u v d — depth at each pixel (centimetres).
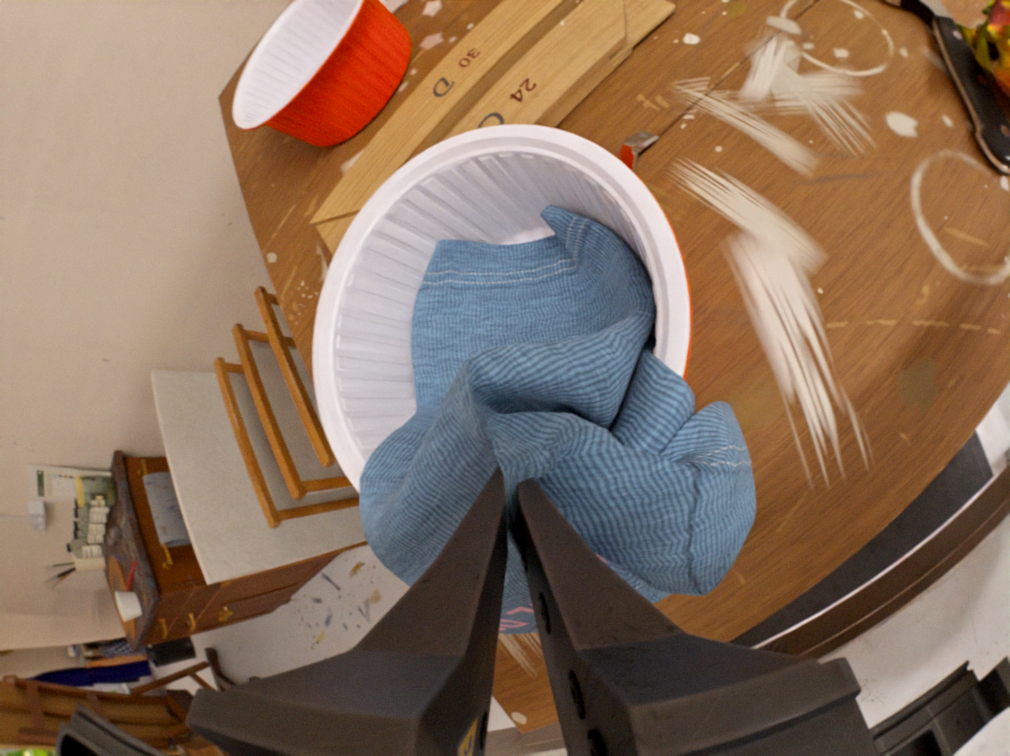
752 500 13.3
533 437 11.4
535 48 22.4
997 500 13.6
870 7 14.7
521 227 22.5
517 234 23.0
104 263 56.2
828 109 16.5
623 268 17.1
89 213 47.7
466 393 10.9
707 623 17.1
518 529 10.1
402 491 13.2
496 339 21.3
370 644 5.3
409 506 13.0
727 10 19.0
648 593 14.0
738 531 12.8
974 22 10.7
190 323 80.9
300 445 87.5
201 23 39.7
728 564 13.4
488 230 22.1
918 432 13.9
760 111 18.2
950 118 13.0
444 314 21.5
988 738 7.5
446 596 6.4
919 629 13.1
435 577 6.8
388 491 15.6
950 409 13.2
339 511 95.0
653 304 15.4
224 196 66.0
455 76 24.9
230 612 108.6
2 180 28.8
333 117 28.2
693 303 19.1
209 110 52.0
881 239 15.3
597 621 5.8
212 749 96.9
